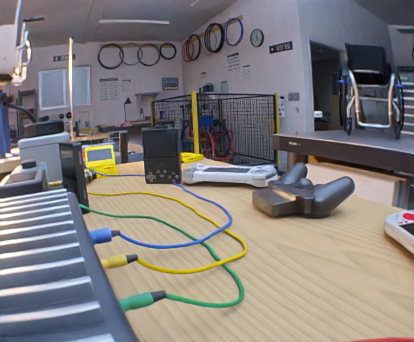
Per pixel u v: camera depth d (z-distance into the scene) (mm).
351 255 276
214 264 273
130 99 6147
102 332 88
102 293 113
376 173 1450
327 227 356
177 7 4500
